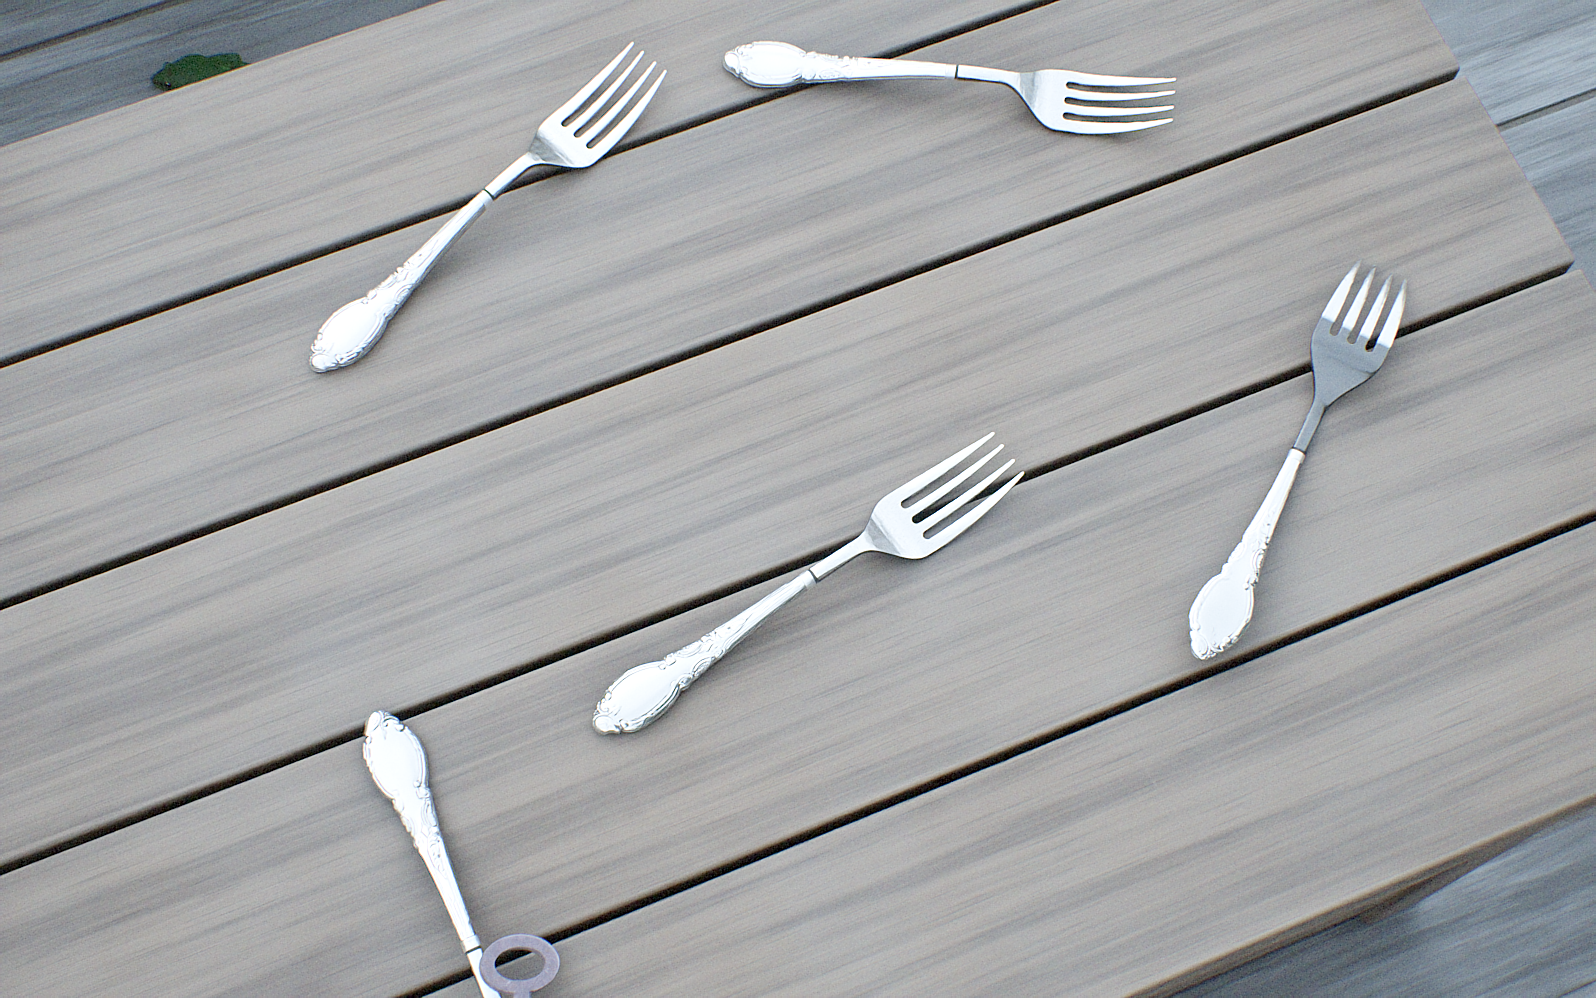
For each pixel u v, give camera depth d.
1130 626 0.764
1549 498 0.785
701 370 0.800
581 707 0.751
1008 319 0.810
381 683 0.753
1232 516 0.780
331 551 0.772
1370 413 0.797
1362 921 1.218
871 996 0.714
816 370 0.801
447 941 0.719
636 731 0.748
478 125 0.839
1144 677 0.757
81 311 0.807
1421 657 0.761
